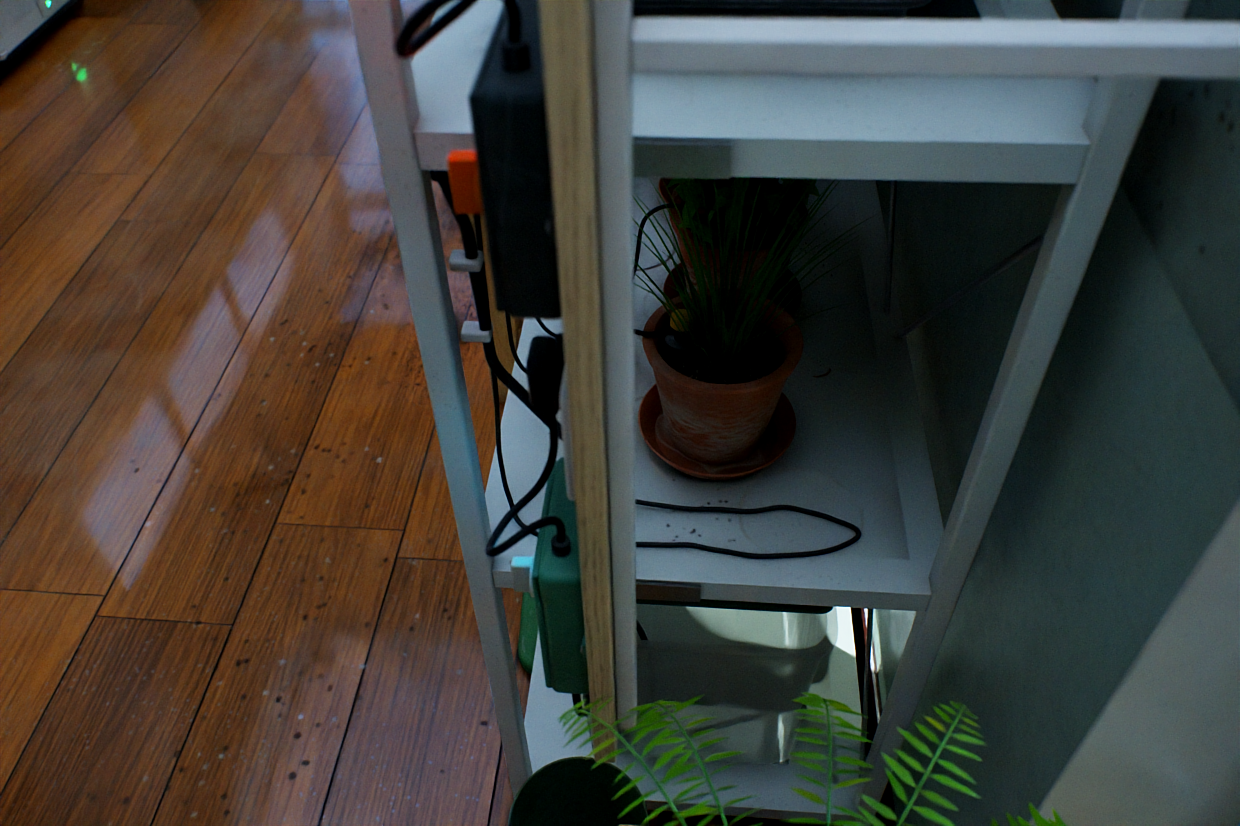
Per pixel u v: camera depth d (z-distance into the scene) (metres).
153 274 1.974
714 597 0.822
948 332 0.952
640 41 0.359
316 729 1.266
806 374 0.981
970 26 0.356
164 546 1.485
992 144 0.518
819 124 0.536
